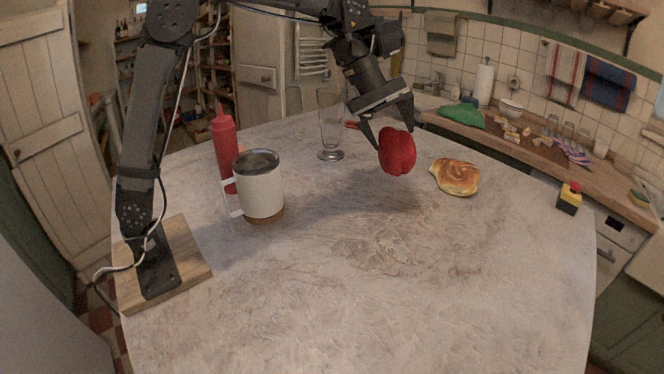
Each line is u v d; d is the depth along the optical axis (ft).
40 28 1.405
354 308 1.096
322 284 1.208
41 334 1.017
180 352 0.775
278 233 1.497
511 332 0.908
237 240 1.418
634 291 1.588
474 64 4.273
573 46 2.659
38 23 1.346
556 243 1.402
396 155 1.455
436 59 4.833
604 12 1.736
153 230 1.071
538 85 3.471
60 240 2.608
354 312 1.077
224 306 1.034
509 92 3.962
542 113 3.601
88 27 5.816
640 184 2.067
